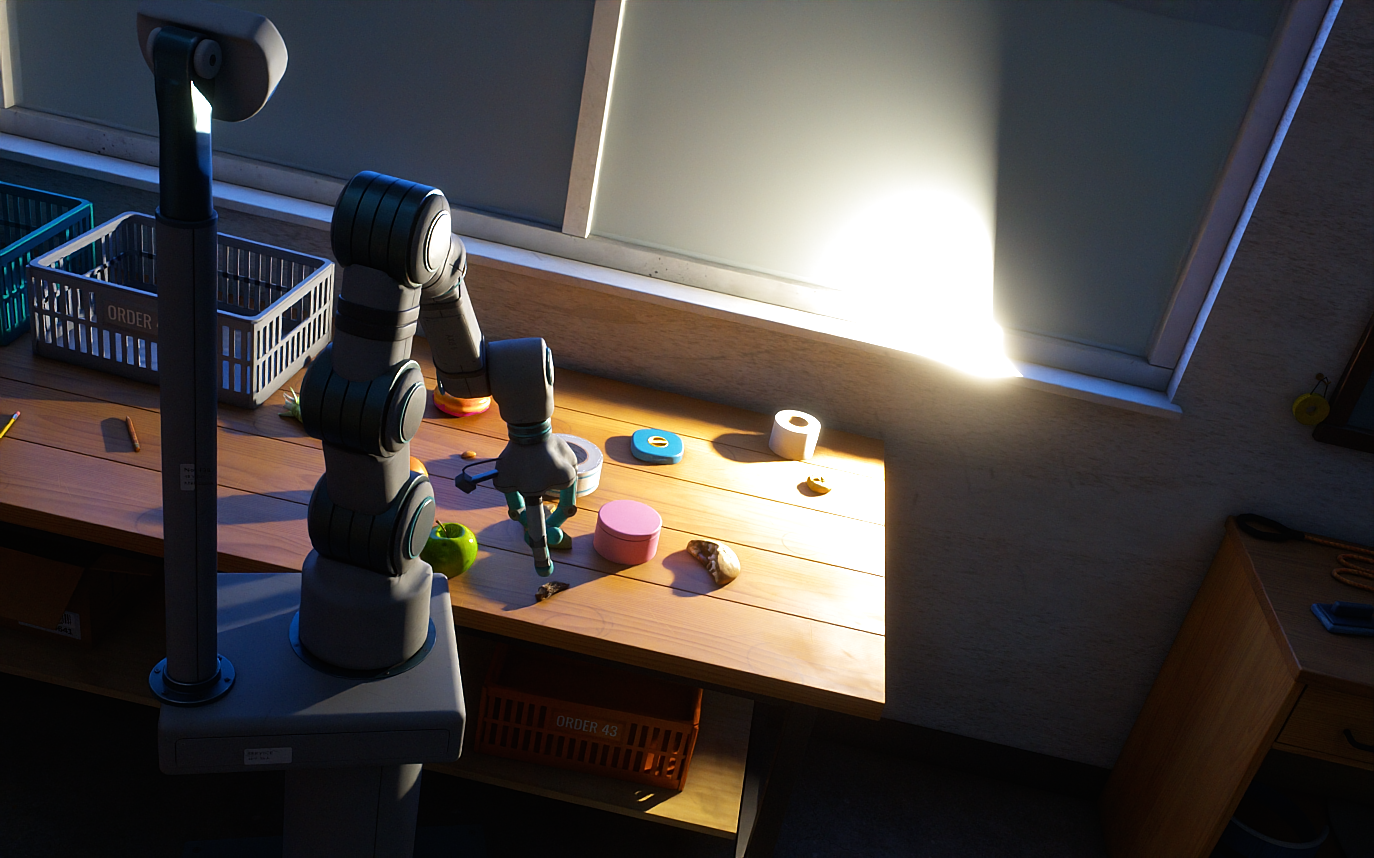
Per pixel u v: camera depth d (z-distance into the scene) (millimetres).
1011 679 2744
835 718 2844
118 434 2002
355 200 1236
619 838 2517
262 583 1590
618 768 2378
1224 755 2281
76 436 1976
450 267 1392
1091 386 2391
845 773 2800
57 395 2066
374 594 1440
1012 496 2529
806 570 2035
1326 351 2307
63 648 2419
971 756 2850
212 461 1272
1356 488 2430
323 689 1449
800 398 2481
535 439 1710
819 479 2266
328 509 1402
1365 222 2189
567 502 1801
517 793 2569
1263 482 2448
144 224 2345
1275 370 2336
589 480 2093
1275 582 2285
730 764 2486
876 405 2469
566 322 2464
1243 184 2232
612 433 2301
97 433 1994
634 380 2506
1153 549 2548
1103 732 2783
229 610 1535
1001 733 2818
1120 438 2440
